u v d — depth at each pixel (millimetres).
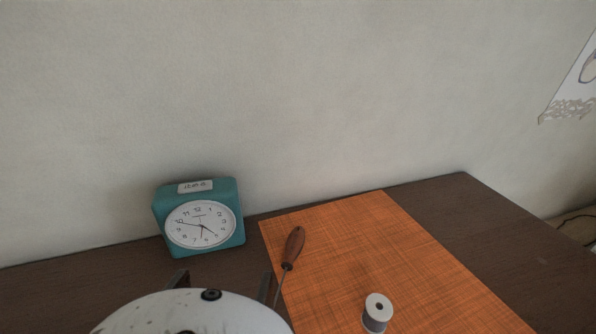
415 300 317
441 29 371
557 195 877
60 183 312
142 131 311
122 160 322
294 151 403
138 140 315
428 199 494
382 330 279
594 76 561
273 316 82
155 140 322
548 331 291
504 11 390
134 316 72
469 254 382
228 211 333
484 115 511
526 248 395
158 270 345
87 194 331
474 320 298
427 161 531
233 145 362
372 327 275
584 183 900
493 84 470
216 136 346
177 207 309
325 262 361
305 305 308
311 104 367
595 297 328
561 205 945
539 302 320
